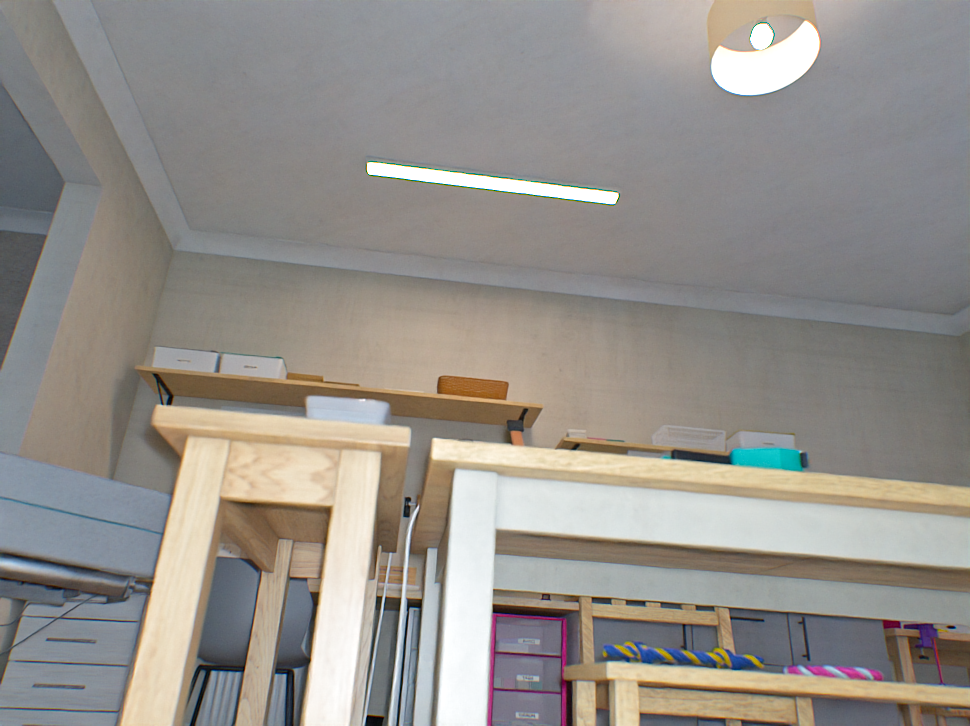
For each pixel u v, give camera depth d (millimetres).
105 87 2990
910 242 3761
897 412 4201
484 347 4035
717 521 1204
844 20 2580
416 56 2816
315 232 3957
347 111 3106
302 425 1073
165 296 3916
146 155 3405
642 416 3991
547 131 3151
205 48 2842
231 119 3192
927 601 1978
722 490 1196
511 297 4180
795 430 4075
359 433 1079
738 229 3730
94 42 2812
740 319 4315
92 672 2692
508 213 3705
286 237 4018
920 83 2819
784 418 4095
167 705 948
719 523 1203
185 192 3694
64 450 2990
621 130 3123
